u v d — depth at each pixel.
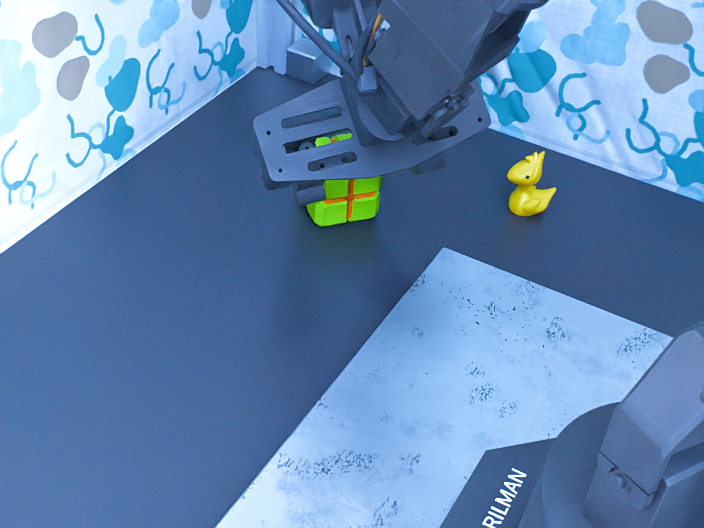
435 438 0.584
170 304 0.672
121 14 0.721
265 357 0.641
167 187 0.769
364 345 0.638
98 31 0.706
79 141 0.732
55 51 0.674
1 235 0.694
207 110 0.855
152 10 0.751
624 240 0.758
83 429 0.587
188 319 0.662
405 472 0.564
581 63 0.791
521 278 0.698
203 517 0.547
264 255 0.716
